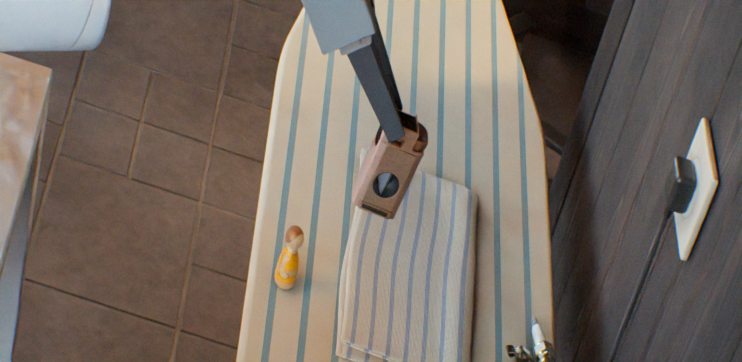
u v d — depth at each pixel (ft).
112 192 9.841
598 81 6.632
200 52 11.041
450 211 5.901
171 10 11.257
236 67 11.054
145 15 11.126
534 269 5.872
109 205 9.756
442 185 5.963
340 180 5.868
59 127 10.082
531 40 12.428
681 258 5.032
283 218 5.634
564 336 6.394
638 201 5.727
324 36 3.866
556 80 12.167
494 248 5.881
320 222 5.680
